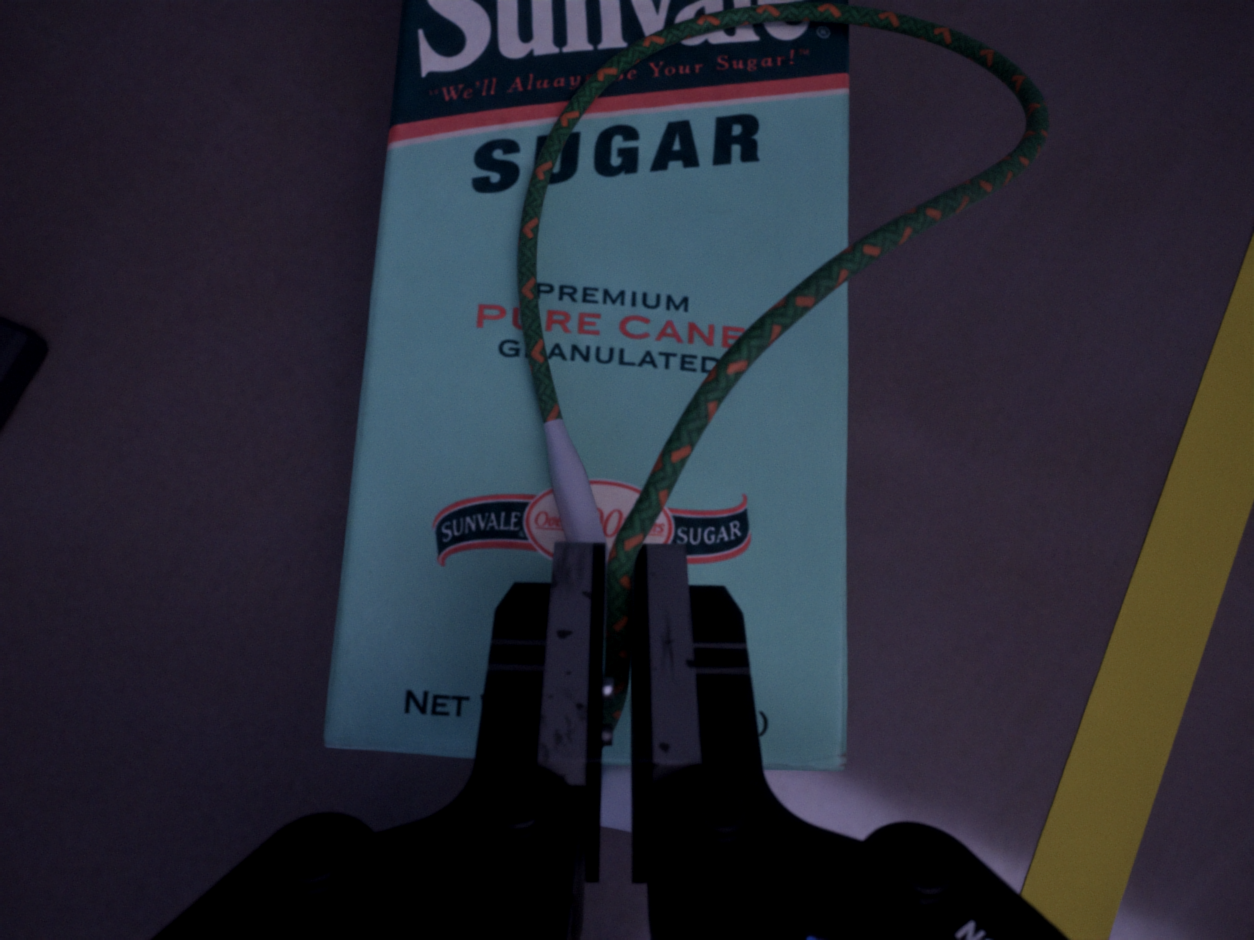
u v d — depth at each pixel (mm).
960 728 229
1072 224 253
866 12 204
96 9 247
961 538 237
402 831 108
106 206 238
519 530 185
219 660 221
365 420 190
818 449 194
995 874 99
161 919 210
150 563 223
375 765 219
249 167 242
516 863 99
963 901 97
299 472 229
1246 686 235
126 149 241
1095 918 223
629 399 191
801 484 192
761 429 193
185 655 220
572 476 178
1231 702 234
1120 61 263
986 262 250
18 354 220
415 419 190
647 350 193
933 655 231
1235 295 252
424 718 179
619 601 135
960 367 244
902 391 242
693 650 123
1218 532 241
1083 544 238
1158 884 225
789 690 184
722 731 118
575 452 180
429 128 203
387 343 193
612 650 140
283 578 225
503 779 107
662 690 118
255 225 239
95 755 215
